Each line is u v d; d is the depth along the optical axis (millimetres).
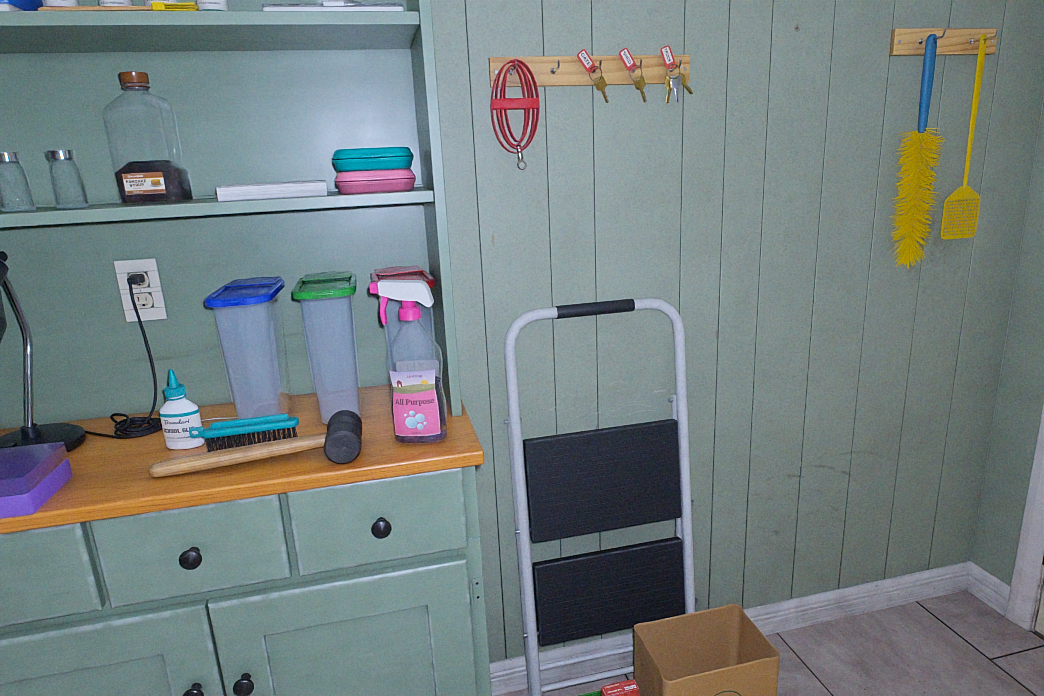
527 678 1578
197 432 1097
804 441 1700
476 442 1072
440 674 1139
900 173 1519
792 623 1834
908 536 1871
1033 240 1668
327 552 1033
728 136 1441
